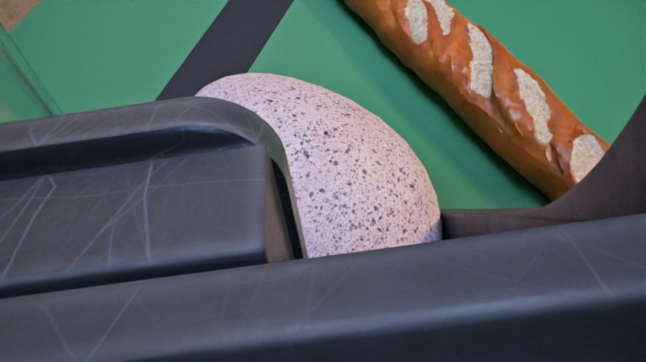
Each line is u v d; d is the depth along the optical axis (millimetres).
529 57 300
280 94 128
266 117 123
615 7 317
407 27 284
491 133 254
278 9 332
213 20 331
